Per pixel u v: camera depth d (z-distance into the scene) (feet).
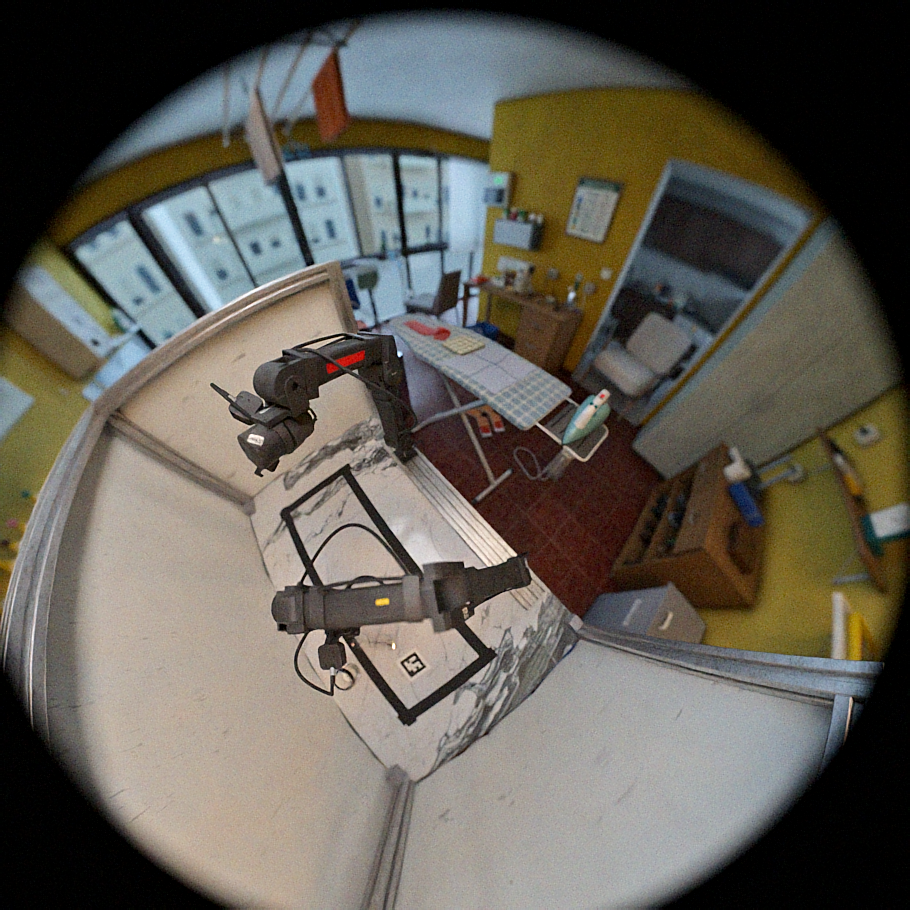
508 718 1.372
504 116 2.112
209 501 1.724
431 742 1.313
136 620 0.555
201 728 0.501
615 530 4.534
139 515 0.869
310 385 0.898
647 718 0.613
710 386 2.869
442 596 0.925
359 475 2.601
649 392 5.648
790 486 1.695
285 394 0.791
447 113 2.451
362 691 1.532
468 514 2.259
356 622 0.770
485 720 1.408
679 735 0.429
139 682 0.398
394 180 4.468
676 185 3.024
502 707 1.460
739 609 1.628
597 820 0.338
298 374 0.816
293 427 0.922
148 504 0.974
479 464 5.430
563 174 2.715
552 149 2.341
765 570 1.559
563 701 1.167
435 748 1.284
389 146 3.383
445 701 1.507
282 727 0.879
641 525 4.308
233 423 1.717
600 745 0.670
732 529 1.952
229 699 0.750
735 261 3.132
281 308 1.348
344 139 2.707
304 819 0.466
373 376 1.451
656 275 6.238
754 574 1.624
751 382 2.135
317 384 0.932
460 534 2.163
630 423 6.195
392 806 0.825
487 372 2.741
